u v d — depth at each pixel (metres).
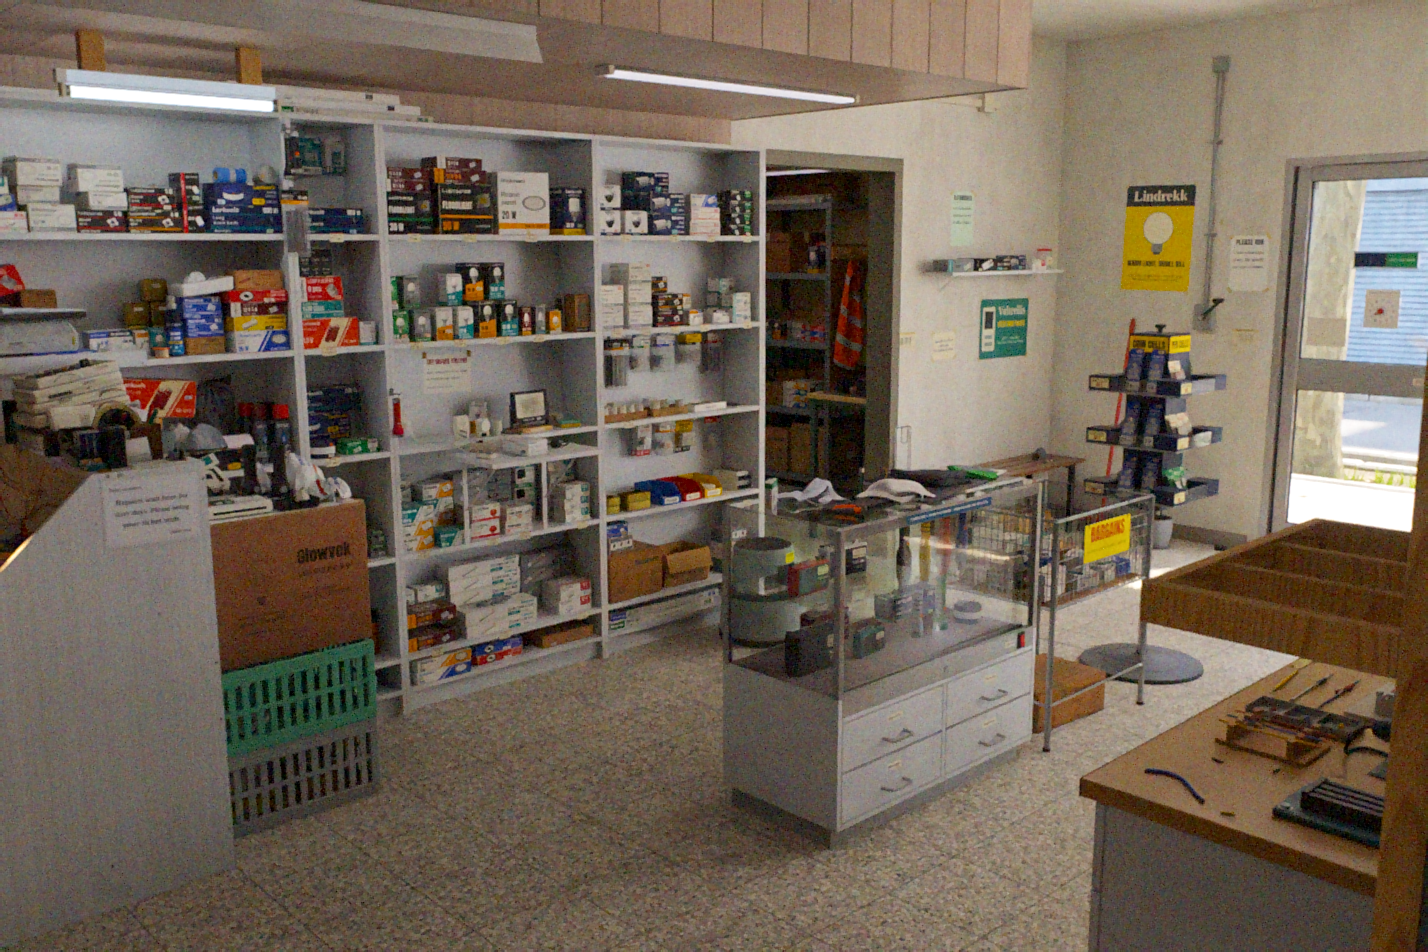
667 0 3.371
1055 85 7.440
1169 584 1.310
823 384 8.783
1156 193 7.170
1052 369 7.807
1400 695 1.147
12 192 3.589
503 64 3.948
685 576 5.552
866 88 4.585
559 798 3.905
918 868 3.455
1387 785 1.165
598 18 3.224
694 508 5.821
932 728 3.773
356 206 4.394
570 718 4.570
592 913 3.229
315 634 3.782
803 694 3.541
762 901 3.284
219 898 3.312
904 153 6.561
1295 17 6.504
